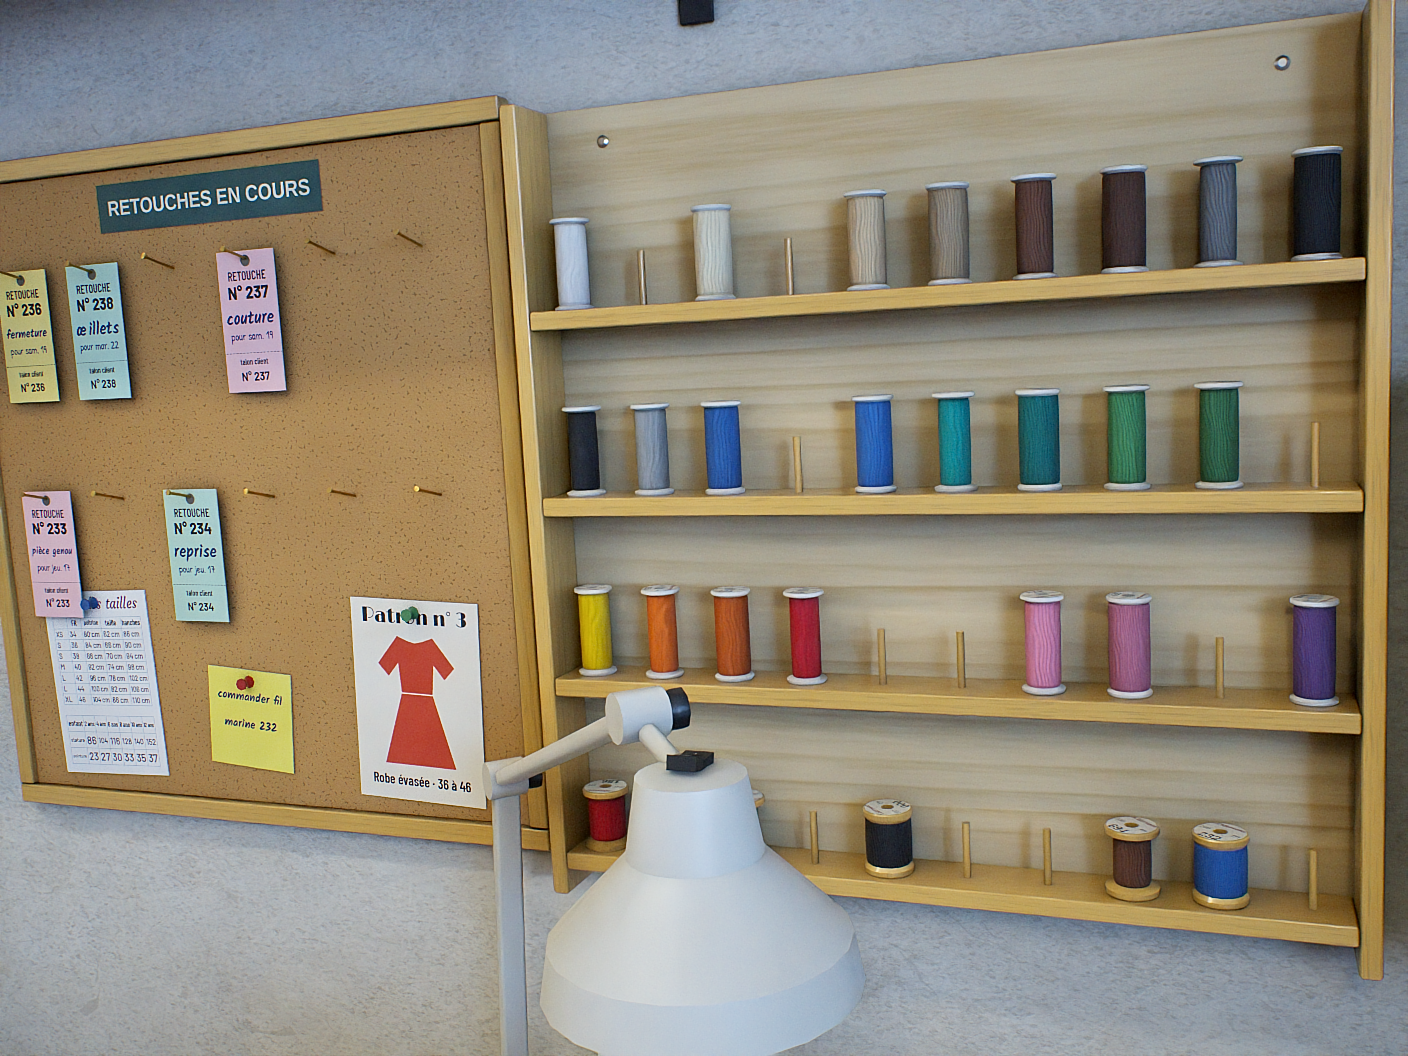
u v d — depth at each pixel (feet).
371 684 3.229
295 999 3.507
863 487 2.639
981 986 2.833
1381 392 2.257
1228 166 2.333
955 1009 2.860
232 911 3.542
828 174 2.683
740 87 2.750
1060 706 2.521
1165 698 2.496
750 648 2.885
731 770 1.873
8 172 3.394
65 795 3.622
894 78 2.612
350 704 3.265
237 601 3.344
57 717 3.615
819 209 2.700
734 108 2.733
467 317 3.003
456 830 3.185
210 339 3.263
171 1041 3.685
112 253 3.333
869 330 2.698
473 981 3.297
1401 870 2.508
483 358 3.003
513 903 2.914
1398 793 2.492
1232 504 2.364
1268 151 2.397
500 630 3.085
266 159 3.134
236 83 3.181
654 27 2.797
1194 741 2.583
